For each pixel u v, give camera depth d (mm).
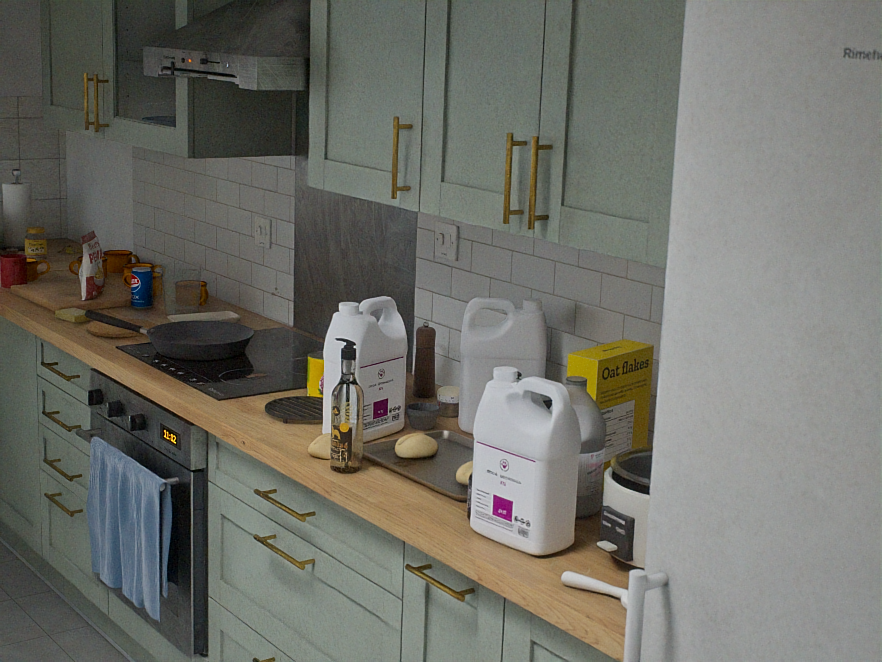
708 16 1718
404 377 3033
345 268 3765
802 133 1620
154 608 3327
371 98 3013
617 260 2901
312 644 2955
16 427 4351
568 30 2472
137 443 3472
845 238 1587
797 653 1708
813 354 1641
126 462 3385
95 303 4153
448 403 3173
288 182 3964
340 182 3135
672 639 1883
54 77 4469
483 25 2677
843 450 1620
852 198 1573
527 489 2361
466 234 3312
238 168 4196
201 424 3171
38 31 5165
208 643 3356
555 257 3060
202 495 3283
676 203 1794
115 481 3449
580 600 2210
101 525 3533
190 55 3380
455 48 2756
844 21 1558
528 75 2573
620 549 2313
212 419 3123
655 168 2334
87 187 5177
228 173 4251
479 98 2710
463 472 2714
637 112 2366
